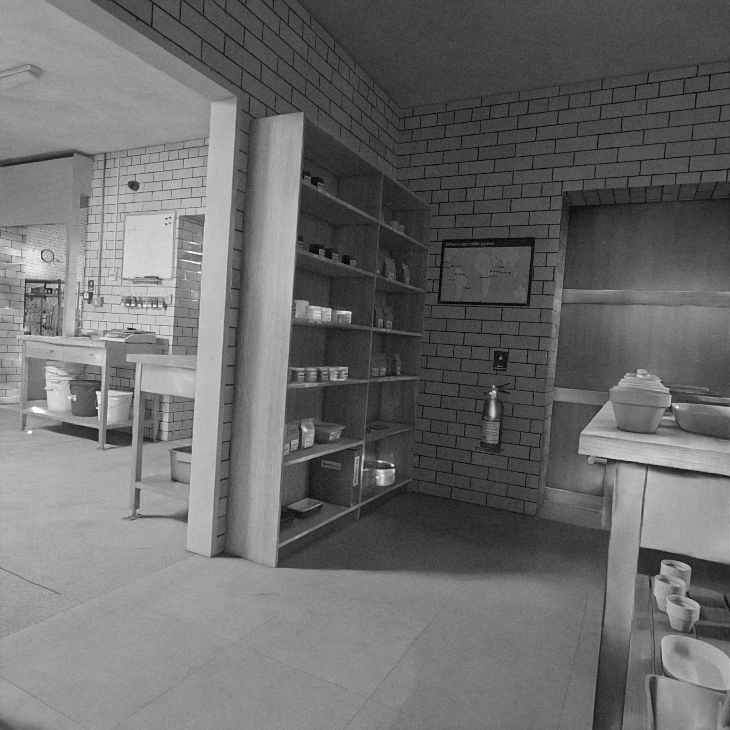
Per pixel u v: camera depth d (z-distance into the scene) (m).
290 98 2.694
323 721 1.452
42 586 2.080
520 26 2.753
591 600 2.290
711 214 3.320
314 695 1.555
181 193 4.808
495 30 2.802
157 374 2.794
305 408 3.033
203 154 4.685
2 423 5.216
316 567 2.428
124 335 4.600
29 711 1.413
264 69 2.503
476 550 2.770
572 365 3.698
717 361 3.312
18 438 4.613
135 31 1.892
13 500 3.037
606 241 3.593
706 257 3.334
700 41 2.773
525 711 1.550
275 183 2.375
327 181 3.040
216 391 2.426
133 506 2.879
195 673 1.617
